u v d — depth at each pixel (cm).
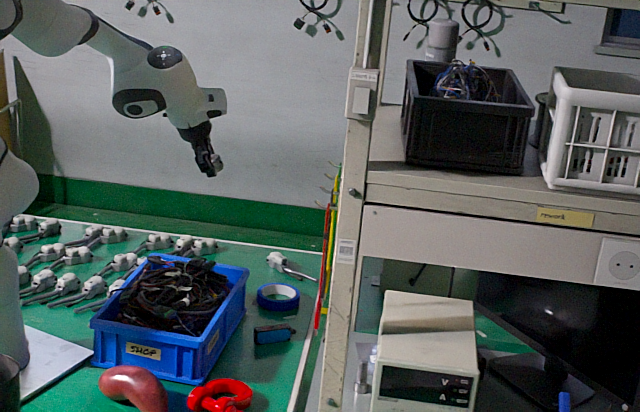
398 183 158.0
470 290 227.5
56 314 209.1
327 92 439.1
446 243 160.6
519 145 160.3
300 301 224.5
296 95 441.4
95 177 468.0
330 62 434.0
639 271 157.3
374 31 149.5
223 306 196.6
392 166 161.0
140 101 196.9
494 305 209.0
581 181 154.9
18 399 152.2
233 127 450.5
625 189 154.5
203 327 197.8
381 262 248.5
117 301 197.8
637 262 156.8
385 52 190.8
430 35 184.4
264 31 432.6
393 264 227.5
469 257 161.0
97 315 188.7
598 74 163.4
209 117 205.8
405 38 417.5
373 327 215.9
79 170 467.7
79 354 192.6
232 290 203.6
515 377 198.7
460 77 164.6
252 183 459.3
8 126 451.7
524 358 206.3
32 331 199.4
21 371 185.2
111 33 199.1
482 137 160.1
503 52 423.3
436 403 164.0
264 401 184.8
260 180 458.3
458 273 226.3
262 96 443.5
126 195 468.1
